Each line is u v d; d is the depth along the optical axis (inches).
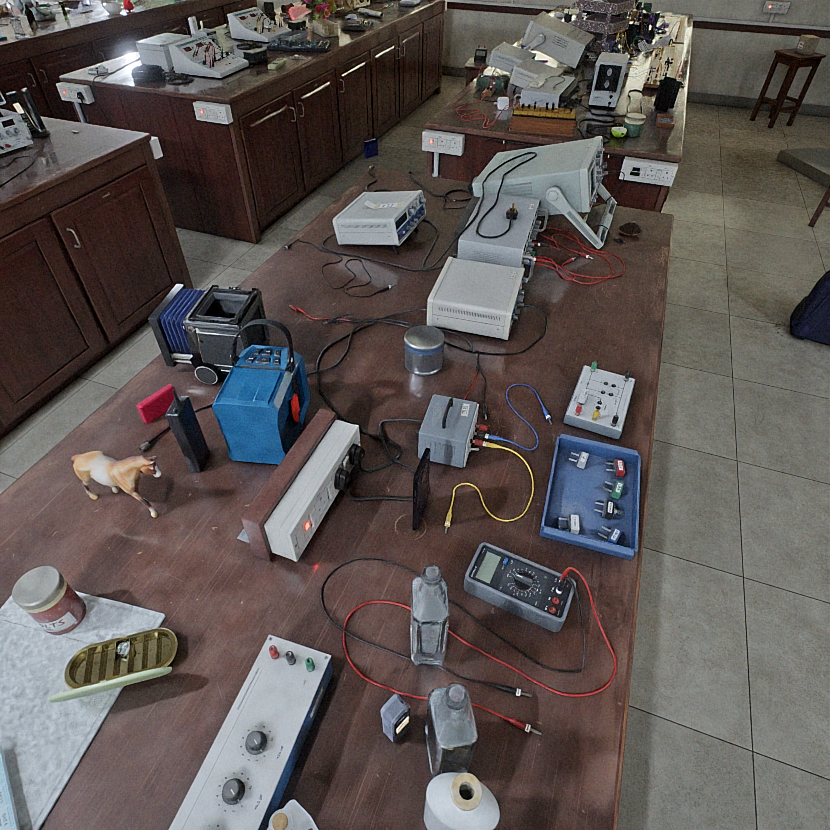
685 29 177.83
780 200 171.97
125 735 32.78
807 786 61.29
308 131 156.95
